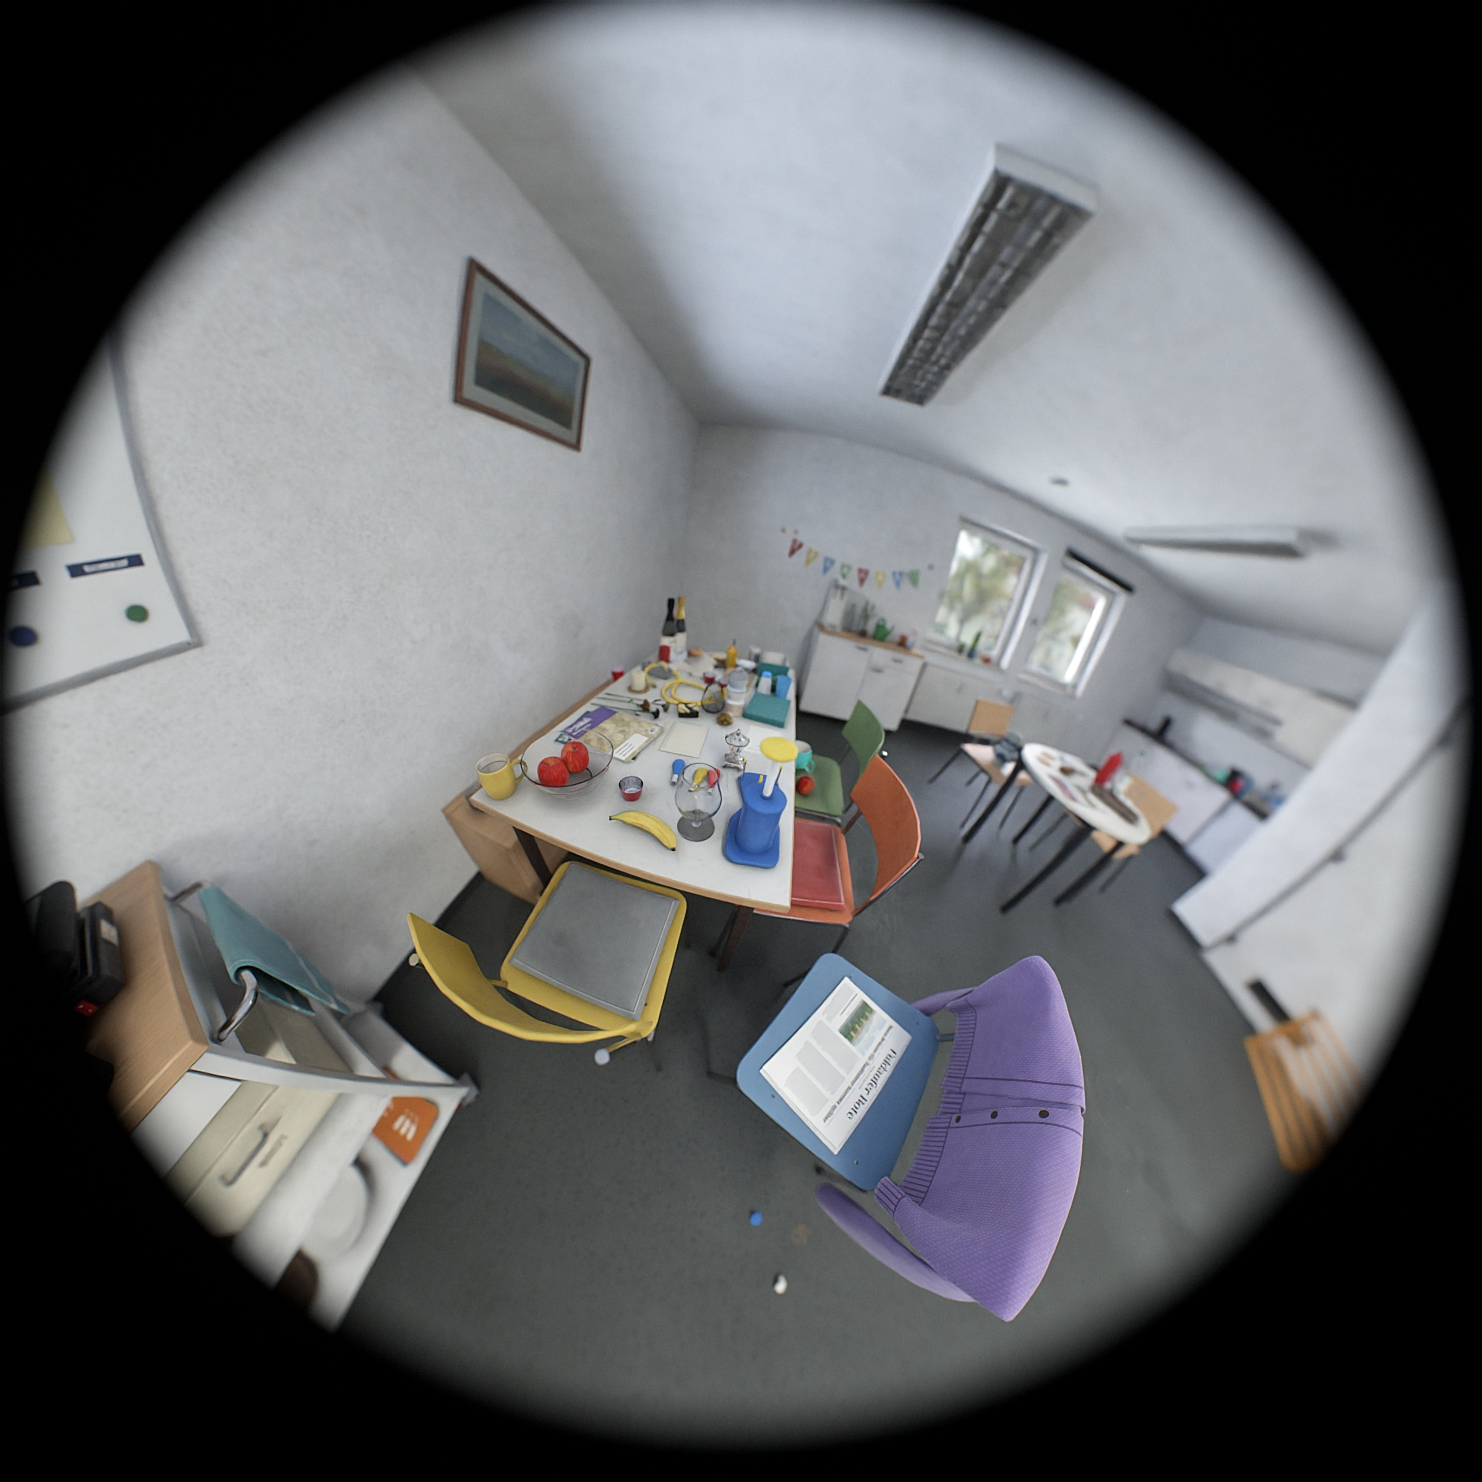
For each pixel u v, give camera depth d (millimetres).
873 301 599
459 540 674
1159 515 890
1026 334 467
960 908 1180
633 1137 408
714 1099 532
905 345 733
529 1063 507
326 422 216
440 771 784
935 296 479
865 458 2014
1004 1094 204
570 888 680
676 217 343
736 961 954
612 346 861
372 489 374
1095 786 1003
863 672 2509
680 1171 349
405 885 628
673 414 1630
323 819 395
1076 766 1128
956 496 1979
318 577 327
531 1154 303
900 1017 497
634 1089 524
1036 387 679
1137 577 1697
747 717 1134
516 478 786
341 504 321
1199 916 679
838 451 2031
